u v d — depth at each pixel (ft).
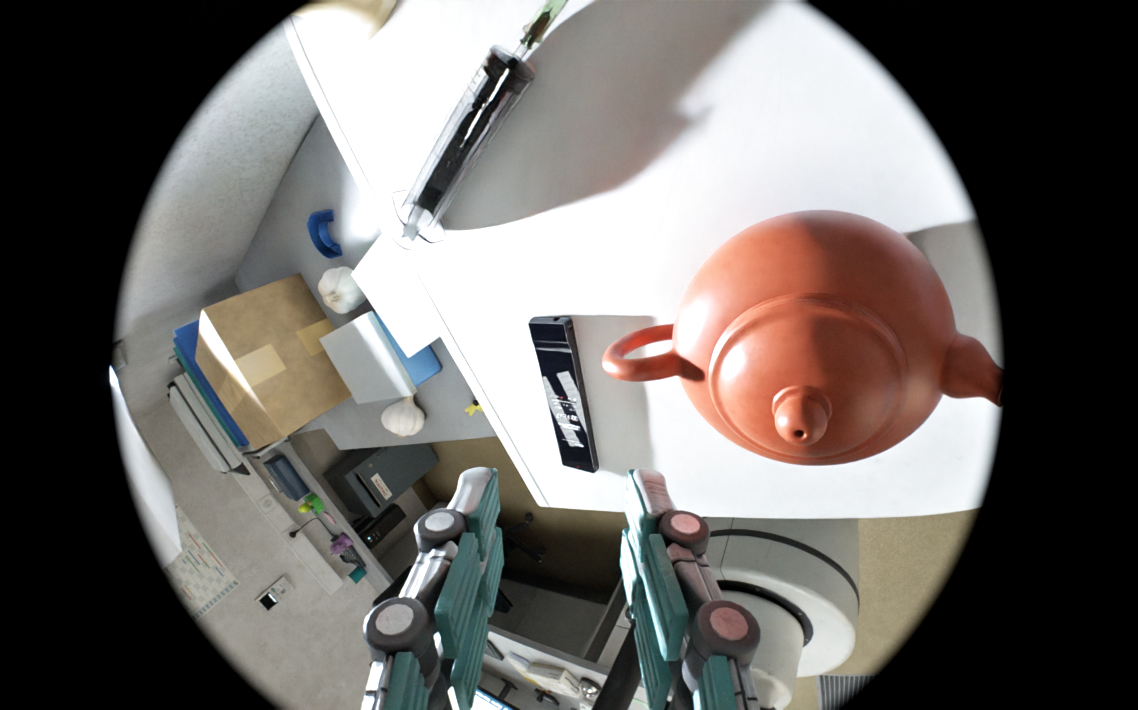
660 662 0.323
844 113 0.339
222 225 1.774
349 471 7.094
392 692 0.217
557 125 0.498
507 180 0.577
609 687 1.837
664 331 0.478
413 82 0.571
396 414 1.826
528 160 0.544
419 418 1.886
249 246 2.181
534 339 0.670
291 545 7.007
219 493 6.389
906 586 4.119
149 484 0.676
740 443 0.396
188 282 2.157
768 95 0.367
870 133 0.335
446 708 0.298
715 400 0.353
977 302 0.343
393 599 0.284
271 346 1.791
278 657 6.385
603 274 0.572
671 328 0.476
